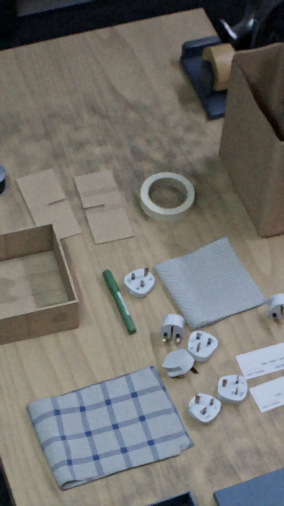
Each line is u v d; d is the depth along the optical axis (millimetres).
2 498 2930
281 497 1950
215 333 2123
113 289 2143
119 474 1979
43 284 2160
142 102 2397
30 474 1974
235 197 2280
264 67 2152
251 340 2118
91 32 2497
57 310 2052
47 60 2451
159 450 1994
